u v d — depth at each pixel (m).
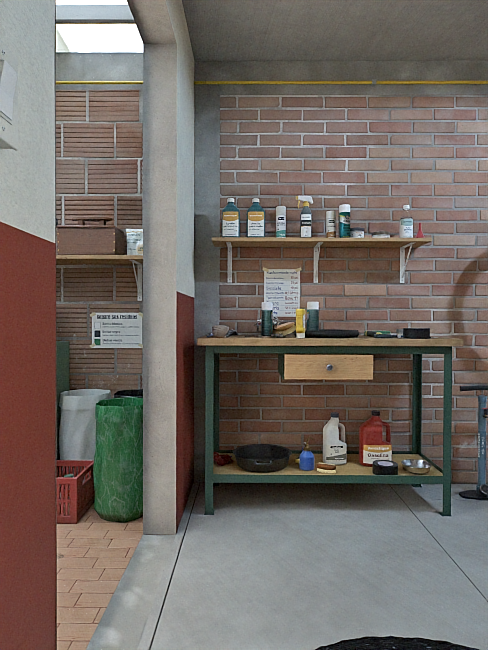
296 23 2.406
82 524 2.204
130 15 2.386
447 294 2.757
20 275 0.670
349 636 1.433
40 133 0.732
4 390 0.628
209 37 2.529
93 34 2.632
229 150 2.758
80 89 2.764
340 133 2.756
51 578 0.779
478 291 2.756
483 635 1.438
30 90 0.699
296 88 2.752
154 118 2.082
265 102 2.753
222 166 2.760
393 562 1.869
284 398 2.773
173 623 1.492
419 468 2.358
